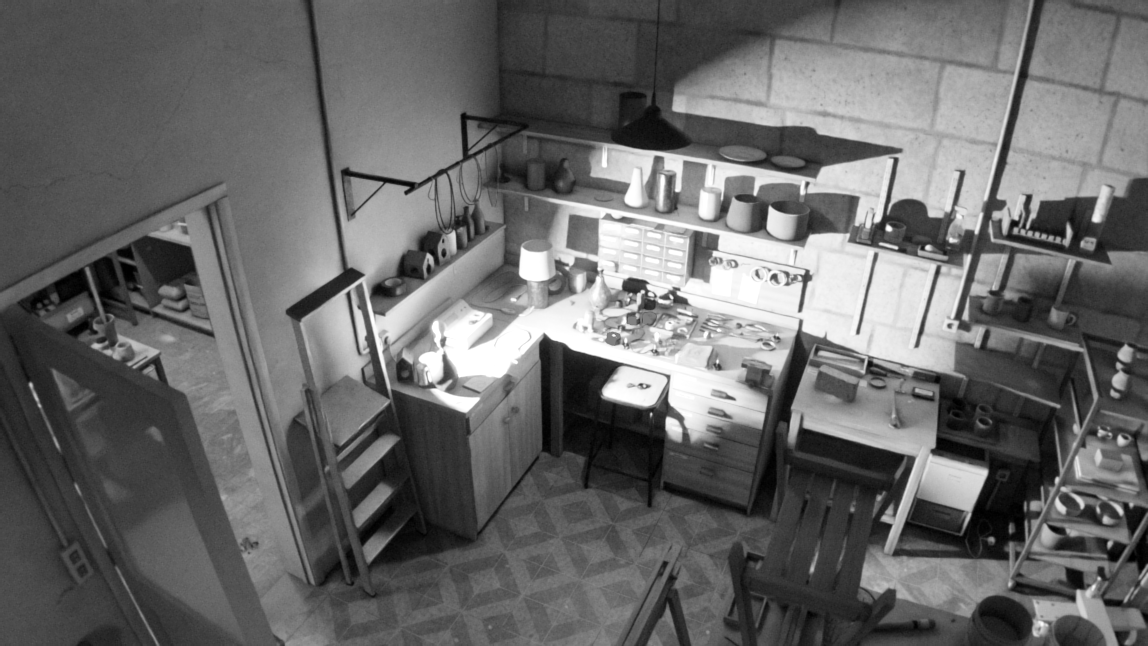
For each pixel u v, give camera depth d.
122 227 2.247
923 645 2.462
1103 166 3.087
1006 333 3.357
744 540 4.013
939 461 3.797
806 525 2.193
